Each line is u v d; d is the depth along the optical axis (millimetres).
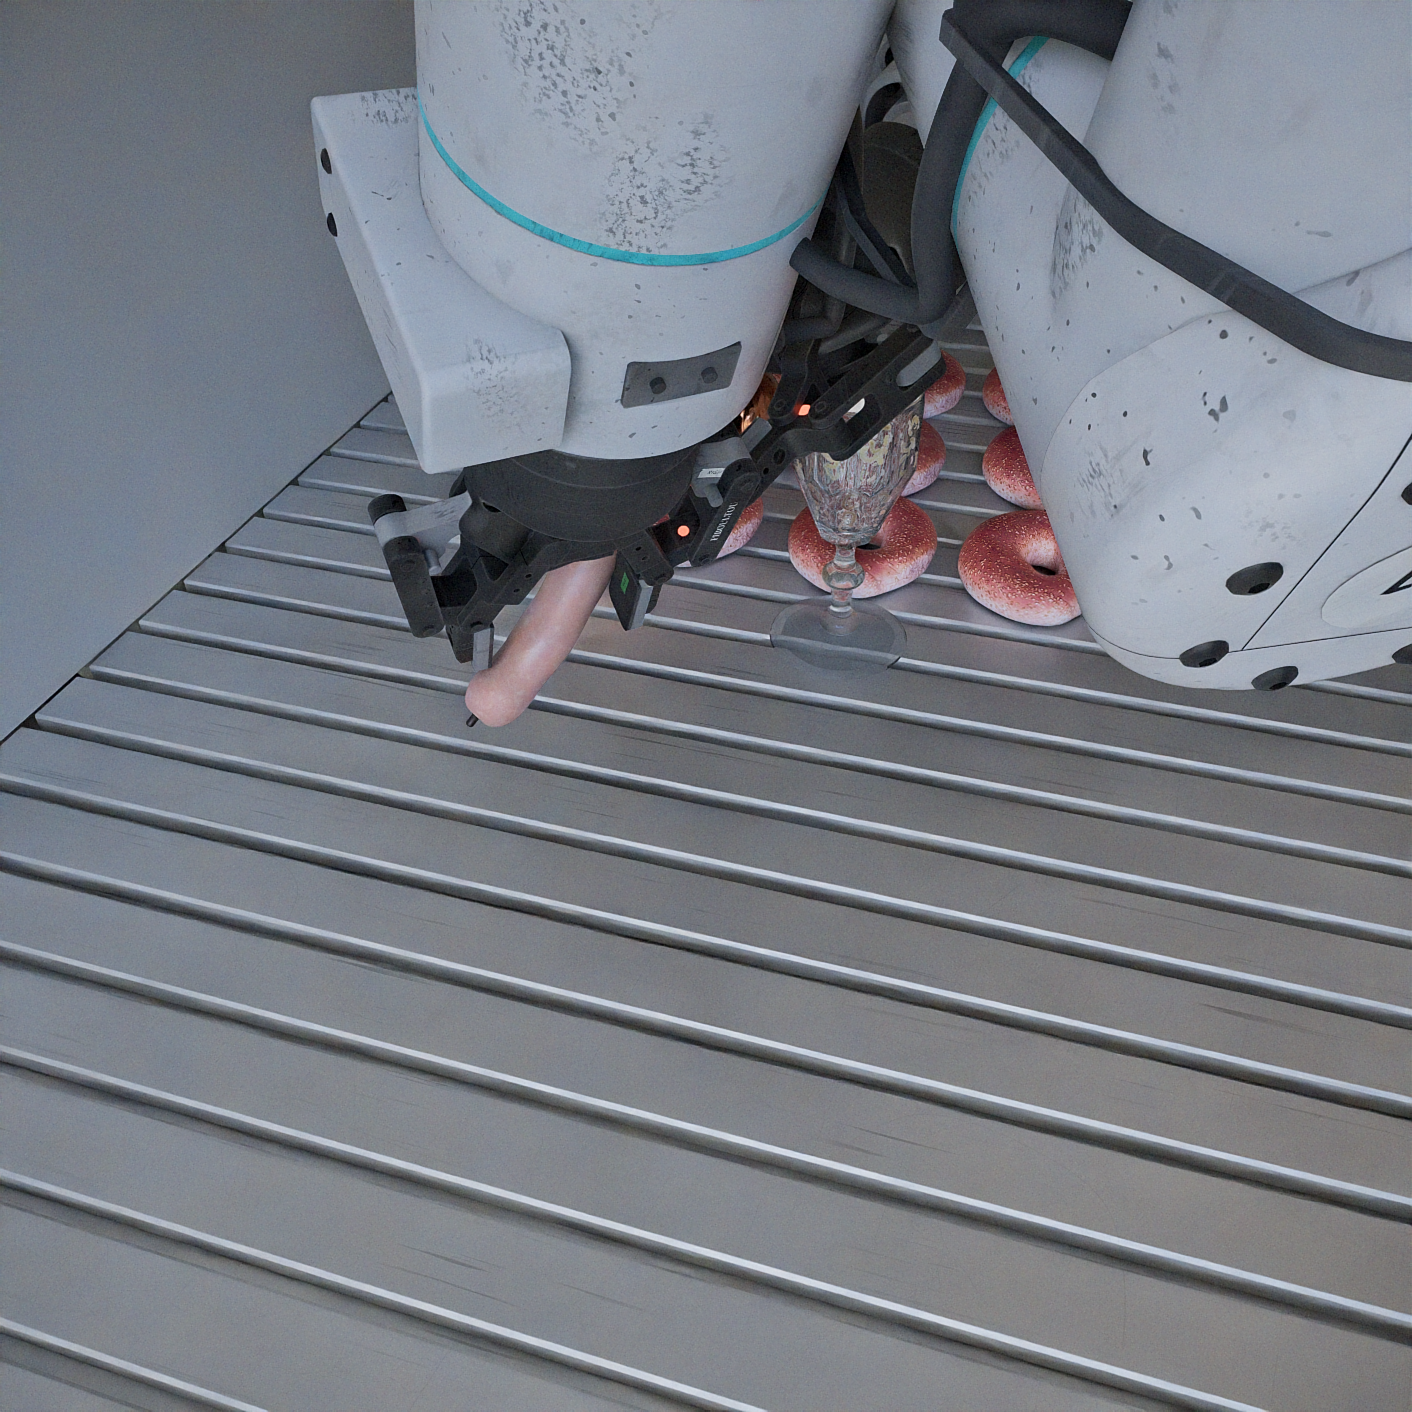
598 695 623
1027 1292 388
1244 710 612
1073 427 185
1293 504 157
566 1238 415
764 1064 454
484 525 387
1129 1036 464
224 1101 443
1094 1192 414
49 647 616
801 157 244
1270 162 139
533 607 485
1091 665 641
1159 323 167
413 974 501
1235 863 532
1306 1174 420
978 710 613
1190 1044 460
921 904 514
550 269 259
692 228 247
